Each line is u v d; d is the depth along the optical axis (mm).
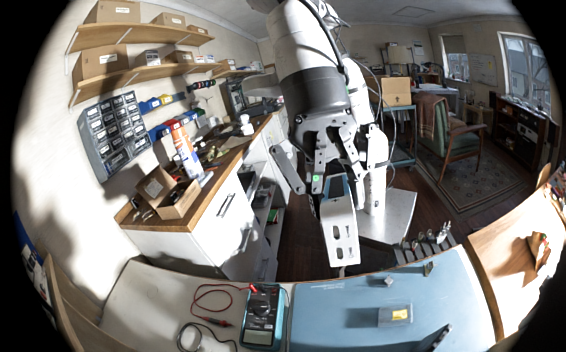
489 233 304
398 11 2087
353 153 208
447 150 1352
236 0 1393
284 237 1589
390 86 1439
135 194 756
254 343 273
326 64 166
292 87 179
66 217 299
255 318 333
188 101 1331
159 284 477
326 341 277
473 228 916
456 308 207
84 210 415
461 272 276
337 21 348
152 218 584
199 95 1494
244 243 850
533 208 200
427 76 3464
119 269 528
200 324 344
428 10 1623
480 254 277
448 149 1336
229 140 1121
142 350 217
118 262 538
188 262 630
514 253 182
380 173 584
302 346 277
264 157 1536
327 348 261
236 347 286
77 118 377
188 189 604
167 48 1003
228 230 740
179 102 1216
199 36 1175
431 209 1331
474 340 100
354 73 452
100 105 461
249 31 2791
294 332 313
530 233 161
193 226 526
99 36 309
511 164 1174
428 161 1940
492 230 303
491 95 1463
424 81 3356
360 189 223
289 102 190
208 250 579
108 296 388
